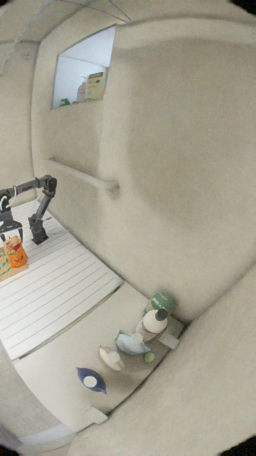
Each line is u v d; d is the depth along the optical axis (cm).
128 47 26.9
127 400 29.4
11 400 33.6
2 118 74.1
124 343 40.5
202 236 40.9
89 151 60.3
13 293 59.0
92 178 56.6
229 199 31.7
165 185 43.5
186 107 29.1
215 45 12.9
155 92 32.0
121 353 47.5
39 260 78.9
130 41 24.9
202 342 29.4
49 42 42.7
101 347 37.5
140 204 53.0
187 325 56.9
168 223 47.9
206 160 32.2
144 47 24.4
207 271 43.3
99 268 81.0
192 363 24.1
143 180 48.2
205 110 26.3
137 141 43.5
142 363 44.2
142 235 58.0
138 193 51.7
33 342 43.5
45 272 73.3
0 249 78.6
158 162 41.9
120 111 42.3
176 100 29.7
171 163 39.3
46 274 72.4
